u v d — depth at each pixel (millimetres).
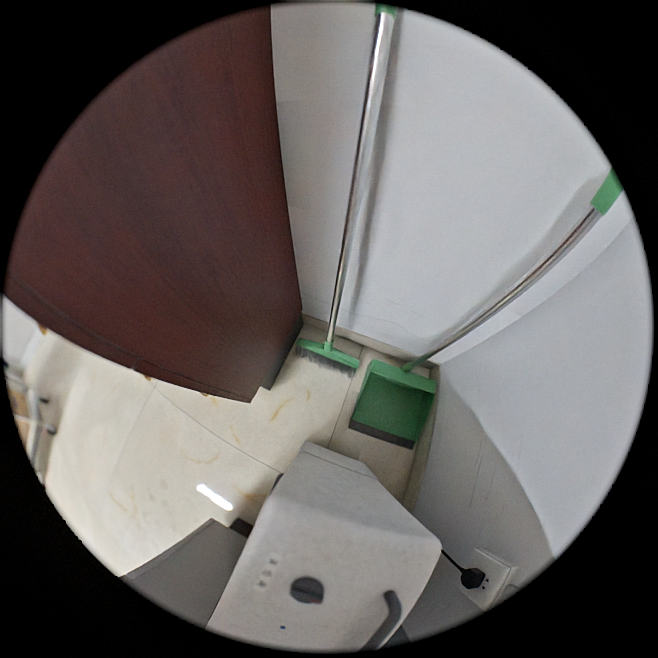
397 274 387
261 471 504
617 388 75
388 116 159
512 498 167
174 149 108
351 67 115
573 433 124
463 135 141
